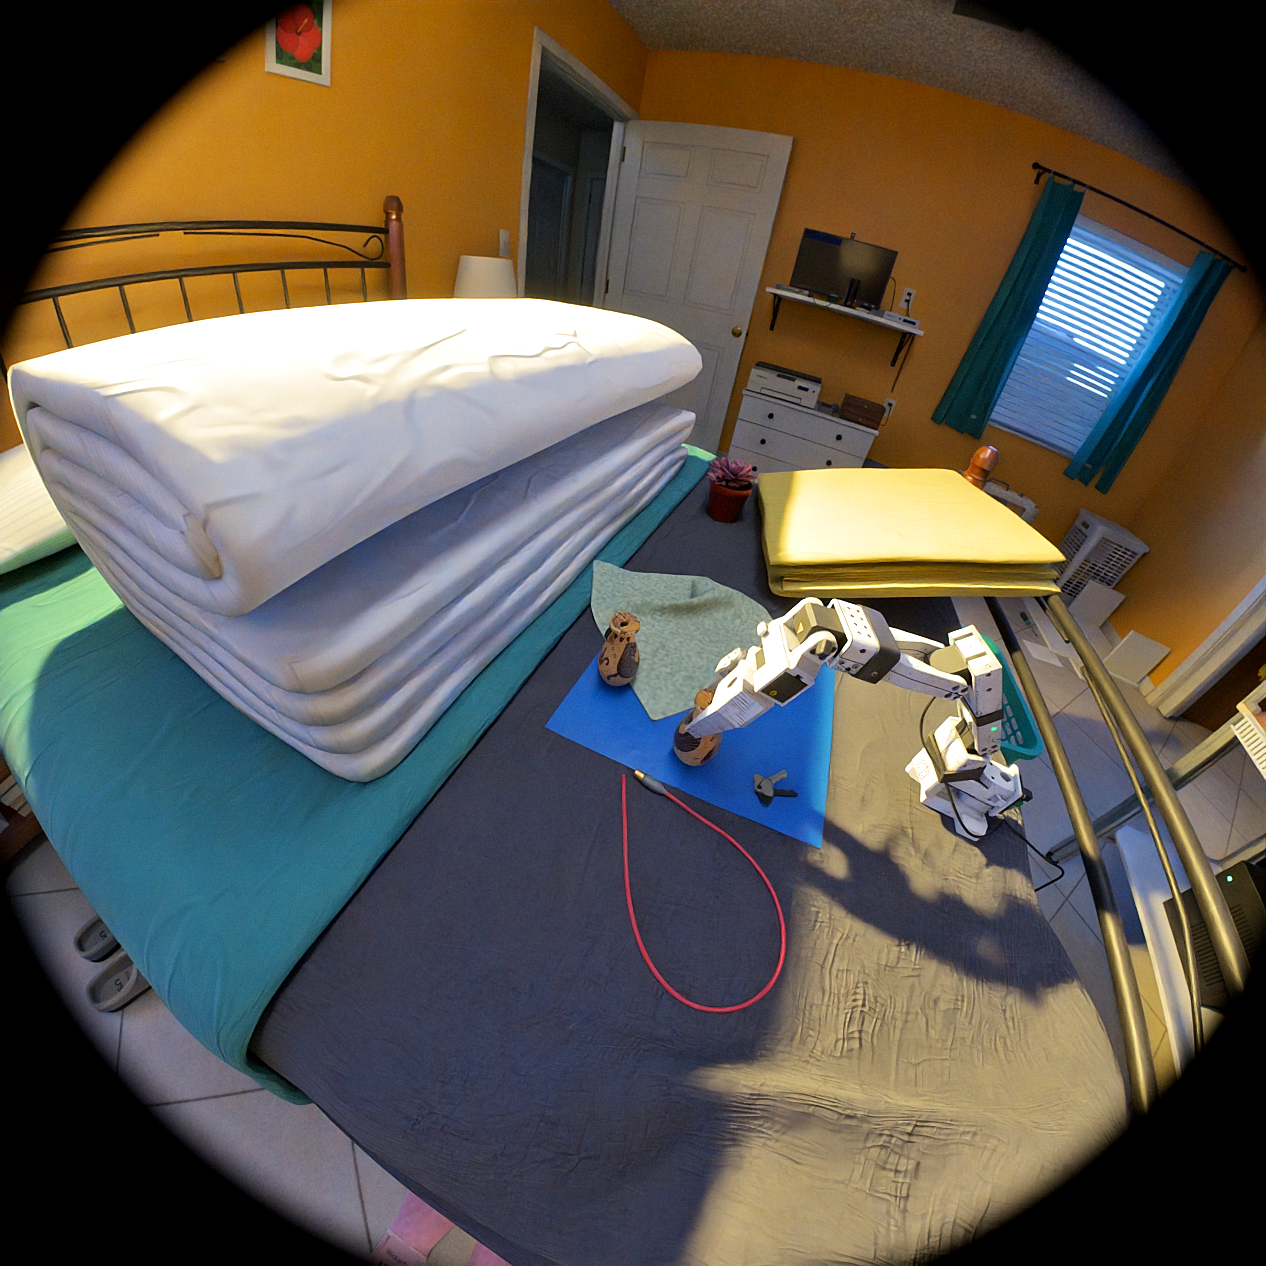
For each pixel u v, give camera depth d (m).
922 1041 0.275
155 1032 0.489
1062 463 2.314
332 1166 0.441
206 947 0.227
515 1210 0.182
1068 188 1.483
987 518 0.685
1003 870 0.400
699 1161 0.204
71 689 0.330
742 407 2.558
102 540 0.313
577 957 0.304
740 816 0.422
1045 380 2.150
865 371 2.522
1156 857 0.858
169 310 0.768
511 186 1.590
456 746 0.414
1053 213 1.608
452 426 0.309
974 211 1.810
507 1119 0.202
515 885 0.338
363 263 1.134
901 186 1.882
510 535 0.439
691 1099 0.215
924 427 2.563
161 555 0.229
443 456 0.305
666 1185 0.195
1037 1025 0.277
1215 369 1.631
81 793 0.266
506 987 0.279
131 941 0.224
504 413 0.358
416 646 0.355
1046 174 1.555
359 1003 0.248
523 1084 0.219
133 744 0.315
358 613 0.300
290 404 0.222
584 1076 0.220
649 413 0.848
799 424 2.489
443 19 0.928
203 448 0.178
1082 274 1.776
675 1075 0.221
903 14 1.095
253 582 0.199
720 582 0.745
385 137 1.030
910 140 1.729
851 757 0.500
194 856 0.265
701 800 0.430
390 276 1.246
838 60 1.572
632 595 0.668
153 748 0.321
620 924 0.329
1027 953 0.333
